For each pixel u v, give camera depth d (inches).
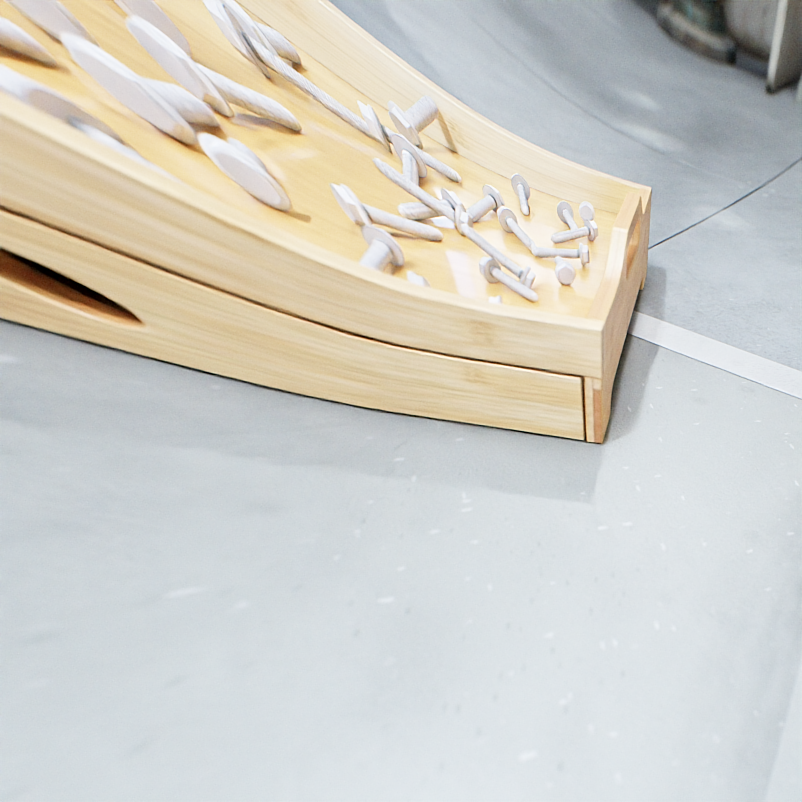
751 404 16.40
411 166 16.41
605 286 12.28
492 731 7.77
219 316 11.24
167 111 13.02
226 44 17.22
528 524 10.93
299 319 10.99
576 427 12.88
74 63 13.66
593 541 10.91
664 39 73.38
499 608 9.33
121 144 11.72
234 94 14.92
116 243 10.64
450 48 38.22
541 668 8.64
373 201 14.92
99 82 12.88
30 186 10.34
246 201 12.65
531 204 18.76
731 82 70.10
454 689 8.13
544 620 9.32
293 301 10.67
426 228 14.25
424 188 16.72
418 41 36.07
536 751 7.68
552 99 41.61
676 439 14.24
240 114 15.13
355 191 14.91
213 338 11.65
